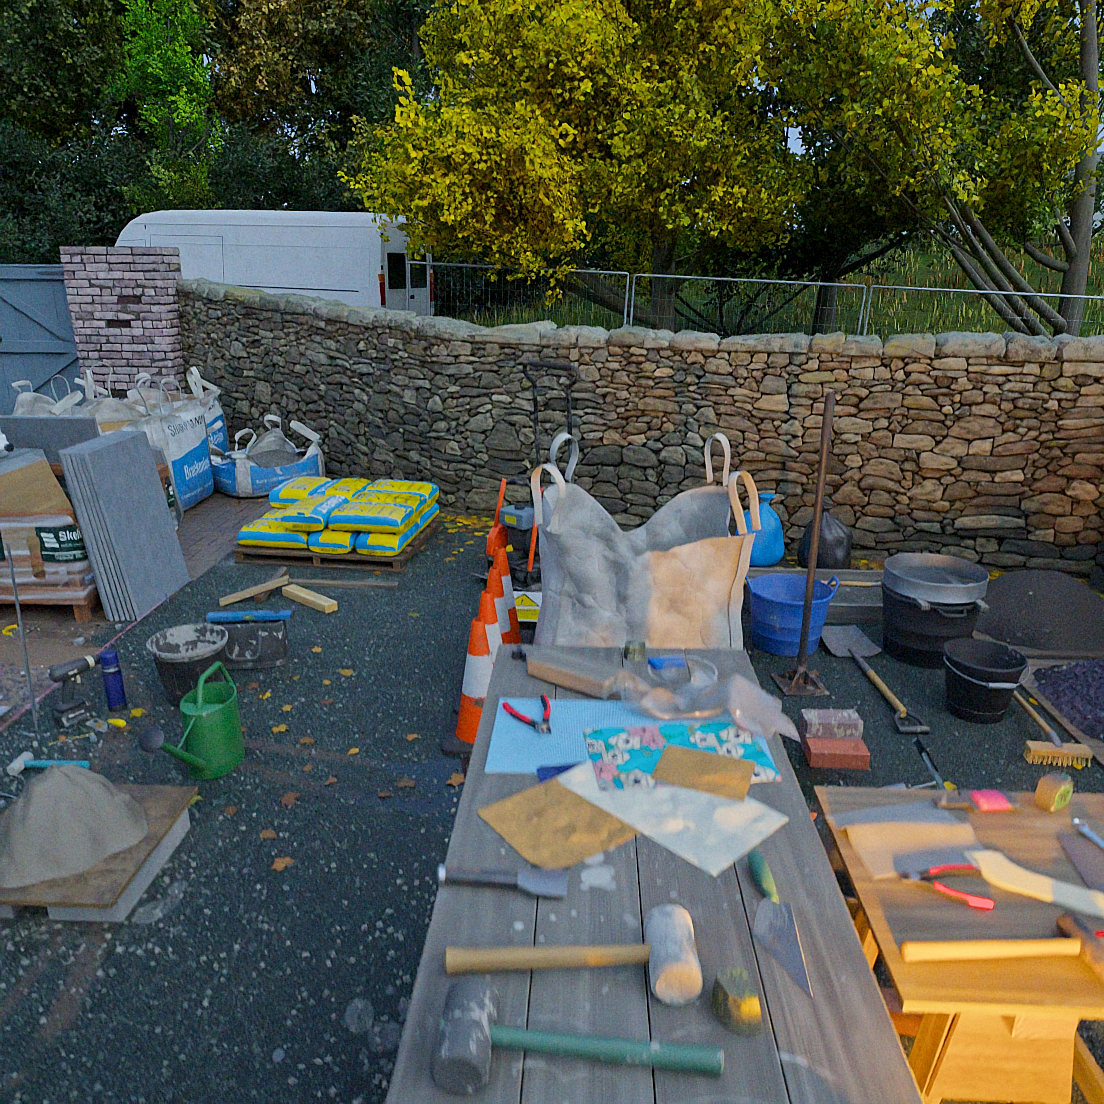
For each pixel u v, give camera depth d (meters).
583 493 4.141
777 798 1.558
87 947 2.380
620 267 16.194
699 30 11.574
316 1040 2.101
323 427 7.429
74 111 23.604
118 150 21.248
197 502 6.571
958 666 3.526
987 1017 1.422
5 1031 2.120
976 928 1.479
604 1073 1.028
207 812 2.964
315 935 2.427
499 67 11.410
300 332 7.465
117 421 6.863
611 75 11.696
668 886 1.337
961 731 3.509
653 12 11.814
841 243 14.791
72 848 2.500
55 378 9.481
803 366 5.363
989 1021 1.424
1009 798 1.815
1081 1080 1.763
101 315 8.703
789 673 3.894
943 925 1.485
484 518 6.360
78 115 23.663
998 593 4.580
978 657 3.729
